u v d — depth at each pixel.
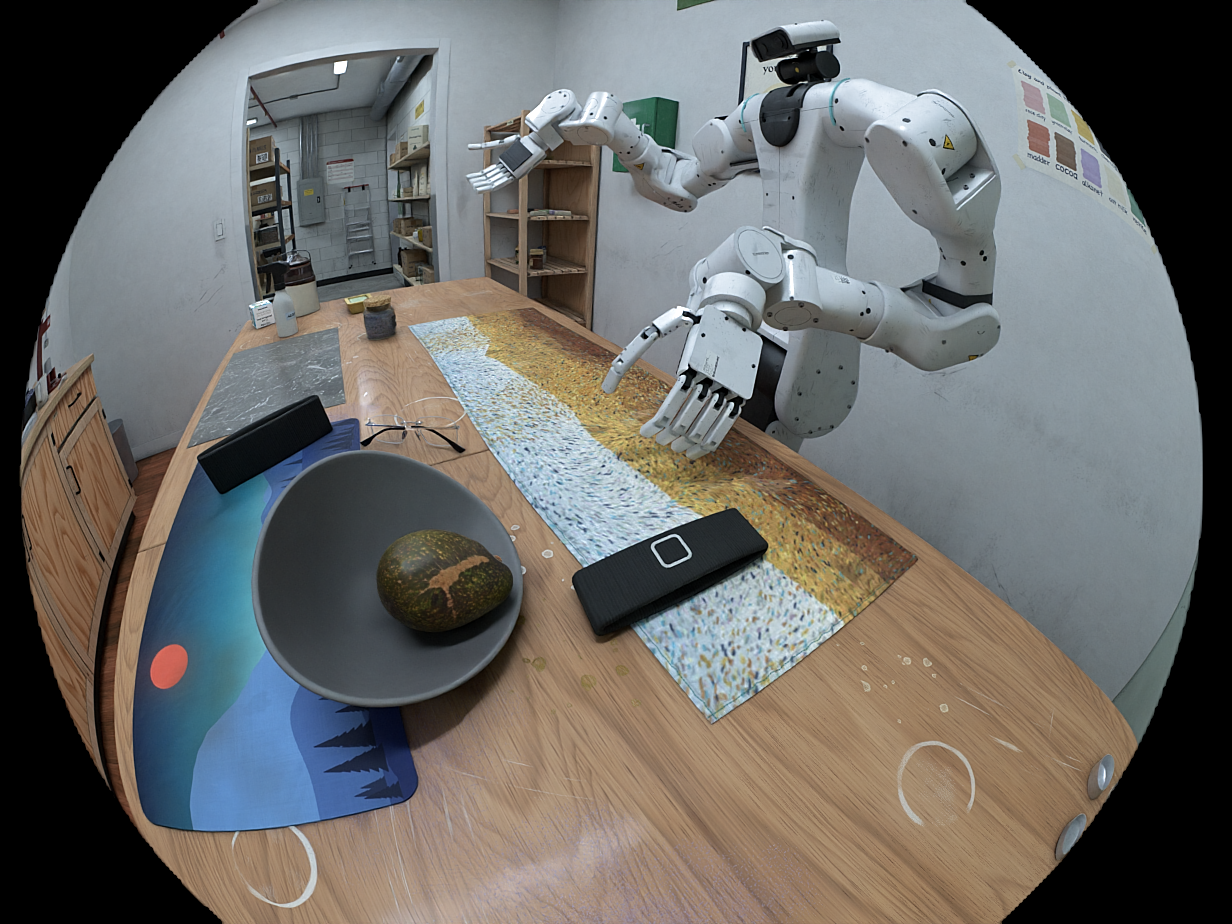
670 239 1.881
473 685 0.294
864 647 0.332
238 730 0.224
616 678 0.309
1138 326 0.509
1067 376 0.751
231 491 0.438
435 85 1.939
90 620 0.845
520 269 2.236
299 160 4.674
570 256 2.618
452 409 0.631
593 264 2.431
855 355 0.671
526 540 0.422
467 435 0.573
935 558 0.423
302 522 0.283
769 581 0.392
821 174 0.526
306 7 1.123
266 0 0.724
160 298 1.648
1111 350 0.613
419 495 0.370
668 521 0.455
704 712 0.287
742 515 0.435
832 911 0.166
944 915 0.136
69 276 0.989
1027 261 0.755
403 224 3.692
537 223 2.755
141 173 1.119
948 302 0.508
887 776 0.238
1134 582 0.617
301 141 4.487
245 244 1.838
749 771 0.251
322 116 4.471
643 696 0.298
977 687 0.288
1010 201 0.728
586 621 0.350
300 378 0.715
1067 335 0.721
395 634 0.310
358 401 0.644
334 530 0.316
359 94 4.003
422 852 0.194
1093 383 0.687
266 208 2.850
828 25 0.390
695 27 1.287
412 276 3.924
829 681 0.307
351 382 0.703
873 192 1.063
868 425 1.341
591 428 0.601
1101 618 0.721
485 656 0.285
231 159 1.514
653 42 1.497
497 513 0.451
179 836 0.133
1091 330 0.653
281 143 4.356
